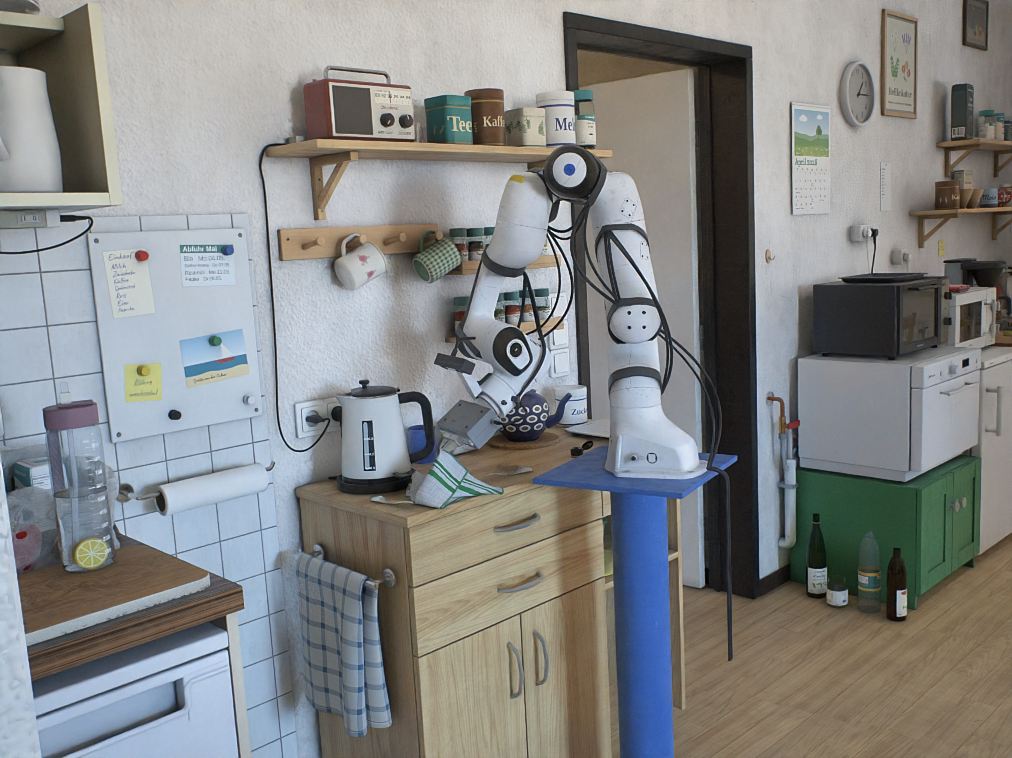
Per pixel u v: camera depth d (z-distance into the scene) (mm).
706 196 3584
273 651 2203
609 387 2059
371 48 2284
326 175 2221
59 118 1639
